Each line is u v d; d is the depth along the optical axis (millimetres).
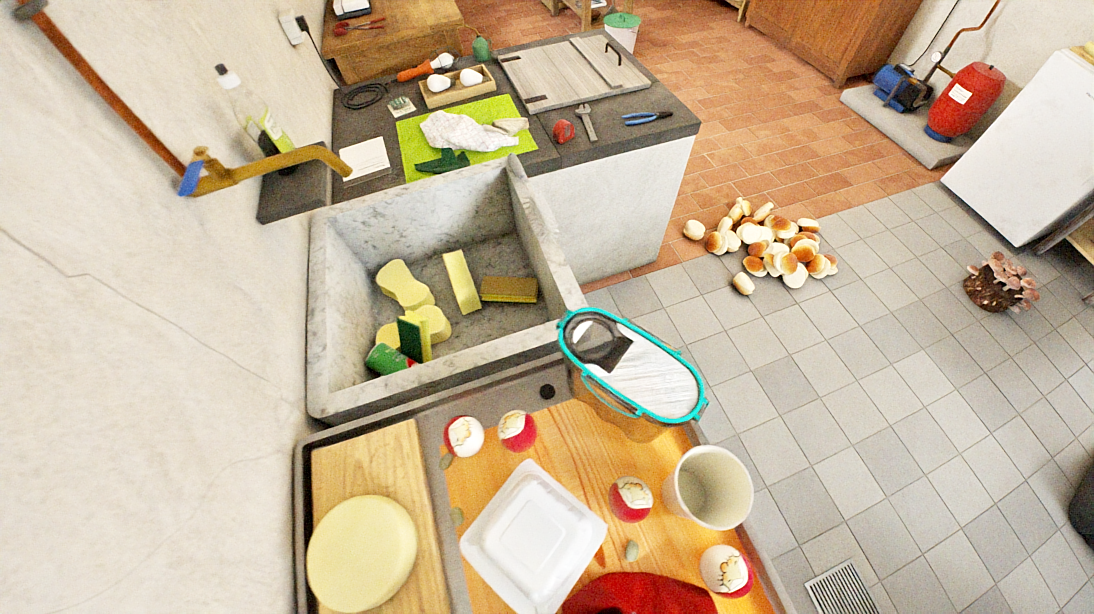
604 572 474
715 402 1428
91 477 273
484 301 1016
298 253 777
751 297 1666
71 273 304
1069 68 1245
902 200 1941
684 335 1586
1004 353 1443
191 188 416
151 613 280
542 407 597
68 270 302
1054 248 1720
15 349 242
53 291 284
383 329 927
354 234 945
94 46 371
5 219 252
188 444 383
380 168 1116
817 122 2342
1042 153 1459
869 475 1249
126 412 324
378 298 1044
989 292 1507
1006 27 1740
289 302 686
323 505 516
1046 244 1645
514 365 702
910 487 1216
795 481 1261
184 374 407
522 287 986
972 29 1813
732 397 1434
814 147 2206
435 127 1183
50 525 230
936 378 1412
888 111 2263
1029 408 1312
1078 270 1639
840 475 1258
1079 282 1601
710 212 1954
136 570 283
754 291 1682
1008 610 984
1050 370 1383
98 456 285
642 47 2979
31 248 271
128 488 302
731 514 410
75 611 224
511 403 603
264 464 490
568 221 1348
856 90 2403
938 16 2055
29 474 228
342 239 941
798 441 1330
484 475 547
